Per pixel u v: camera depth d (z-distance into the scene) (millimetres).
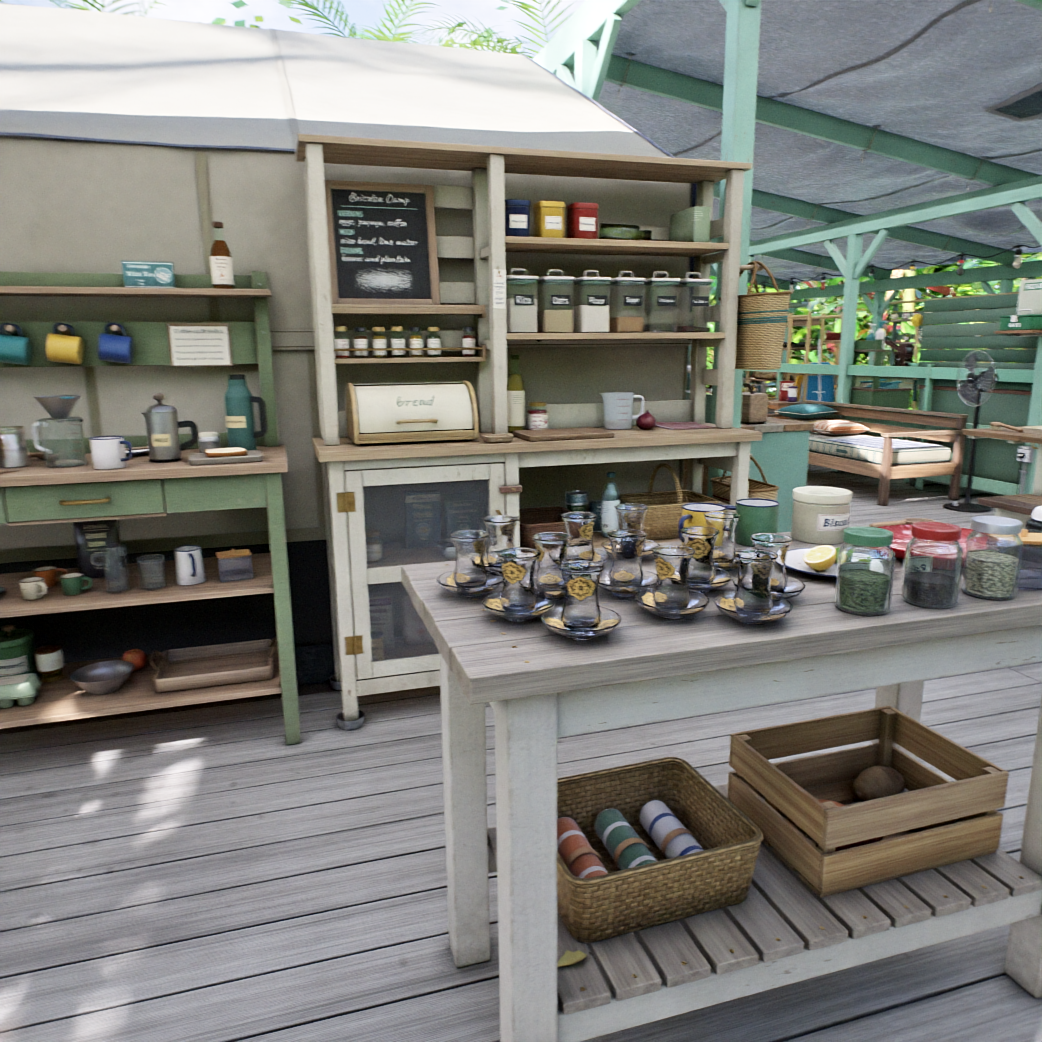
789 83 4722
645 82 4845
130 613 2723
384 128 2997
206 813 2108
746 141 2929
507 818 1082
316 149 2319
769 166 6202
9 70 3020
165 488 2220
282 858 1918
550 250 2747
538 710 1054
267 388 2620
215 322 2556
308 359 2726
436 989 1523
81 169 2414
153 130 2582
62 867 1893
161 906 1756
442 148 2410
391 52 4354
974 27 3800
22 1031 1436
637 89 4876
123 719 2652
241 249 2588
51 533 2604
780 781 1473
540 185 2832
